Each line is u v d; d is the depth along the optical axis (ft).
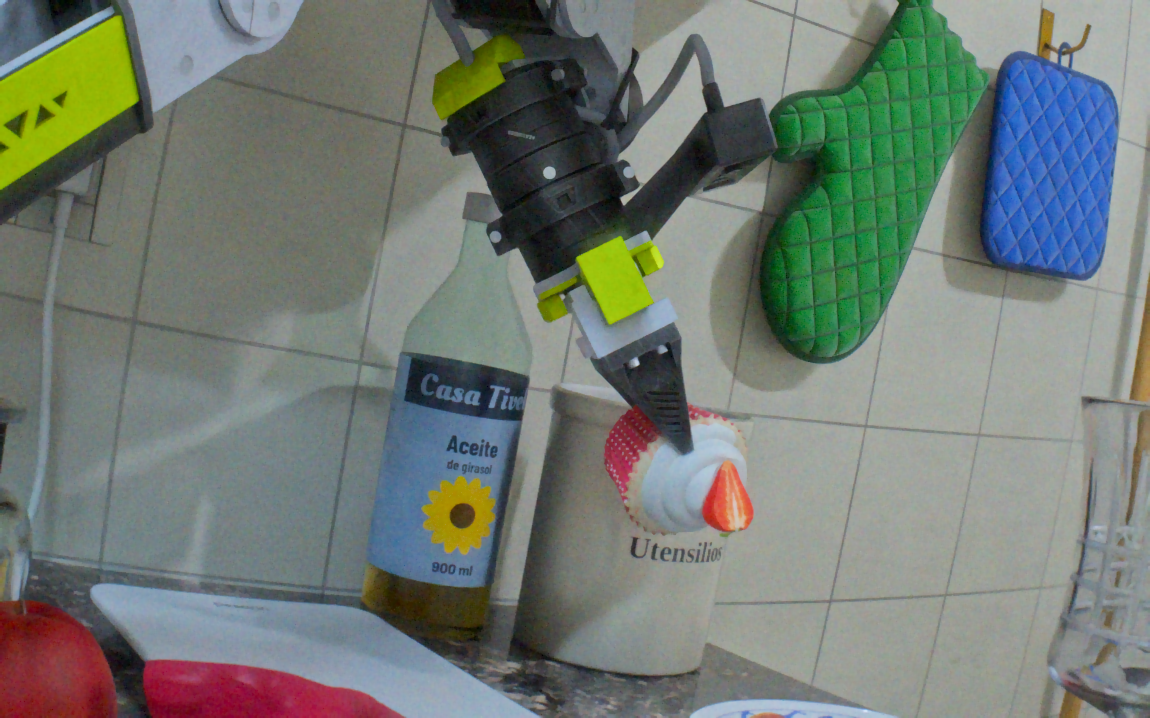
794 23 3.434
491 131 2.192
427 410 2.494
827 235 3.291
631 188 2.226
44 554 2.329
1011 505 3.905
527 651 2.492
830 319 3.289
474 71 2.176
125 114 1.295
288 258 2.662
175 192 2.534
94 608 2.088
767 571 3.340
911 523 3.647
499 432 2.519
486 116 2.183
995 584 3.867
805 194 3.300
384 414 2.765
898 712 3.624
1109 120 4.036
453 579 2.447
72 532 2.366
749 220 3.331
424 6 2.855
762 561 3.331
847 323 3.322
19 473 2.316
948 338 3.737
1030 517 3.962
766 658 3.335
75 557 2.365
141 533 2.448
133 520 2.441
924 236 3.686
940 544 3.718
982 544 3.827
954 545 3.753
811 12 3.468
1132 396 4.144
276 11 1.497
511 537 2.923
